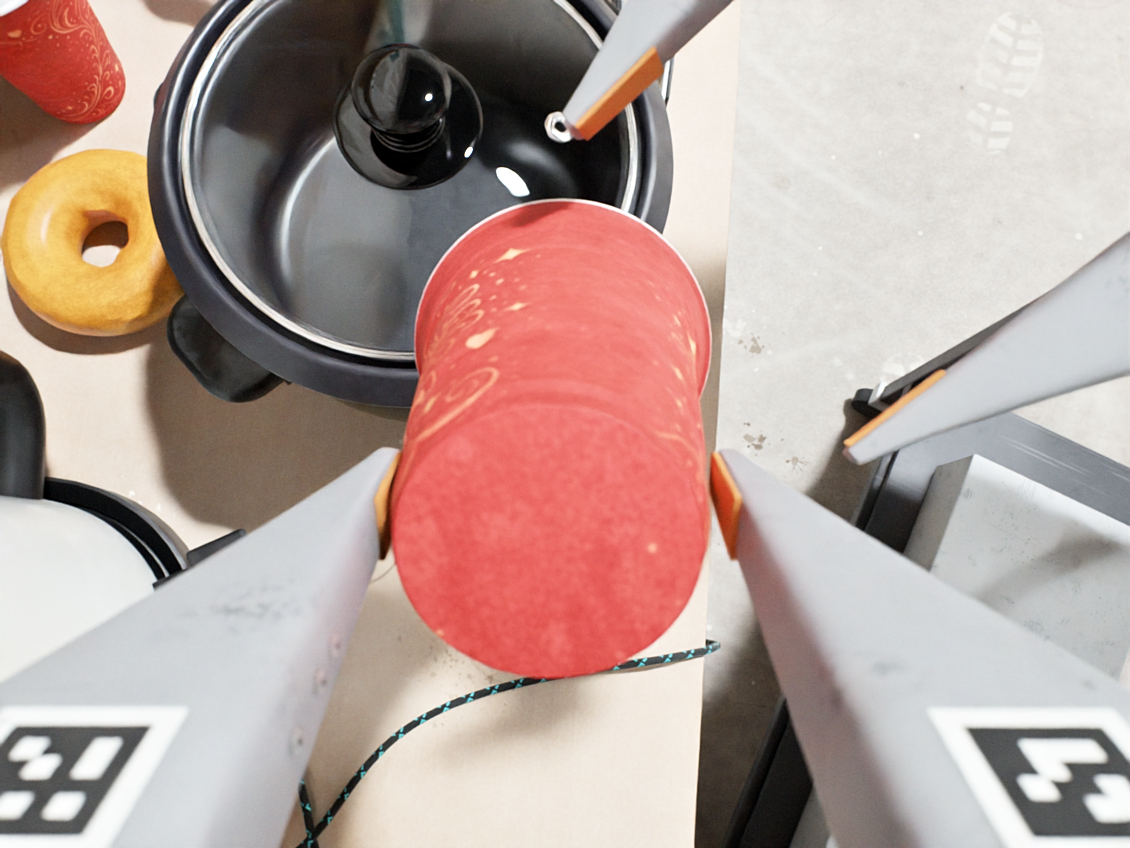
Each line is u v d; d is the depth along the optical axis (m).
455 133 0.314
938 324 1.475
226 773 0.079
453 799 0.435
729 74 0.522
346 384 0.312
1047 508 1.088
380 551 0.142
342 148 0.311
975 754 0.079
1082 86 1.580
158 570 0.425
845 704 0.089
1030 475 1.201
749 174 1.511
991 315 1.483
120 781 0.076
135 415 0.464
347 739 0.437
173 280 0.448
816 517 0.129
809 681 0.100
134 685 0.088
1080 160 1.550
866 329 1.466
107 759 0.078
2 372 0.366
